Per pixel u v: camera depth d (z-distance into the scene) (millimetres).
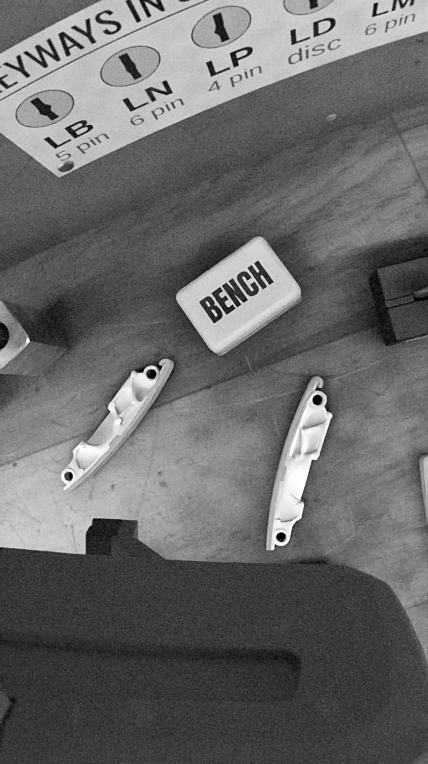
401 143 336
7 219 307
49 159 259
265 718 76
